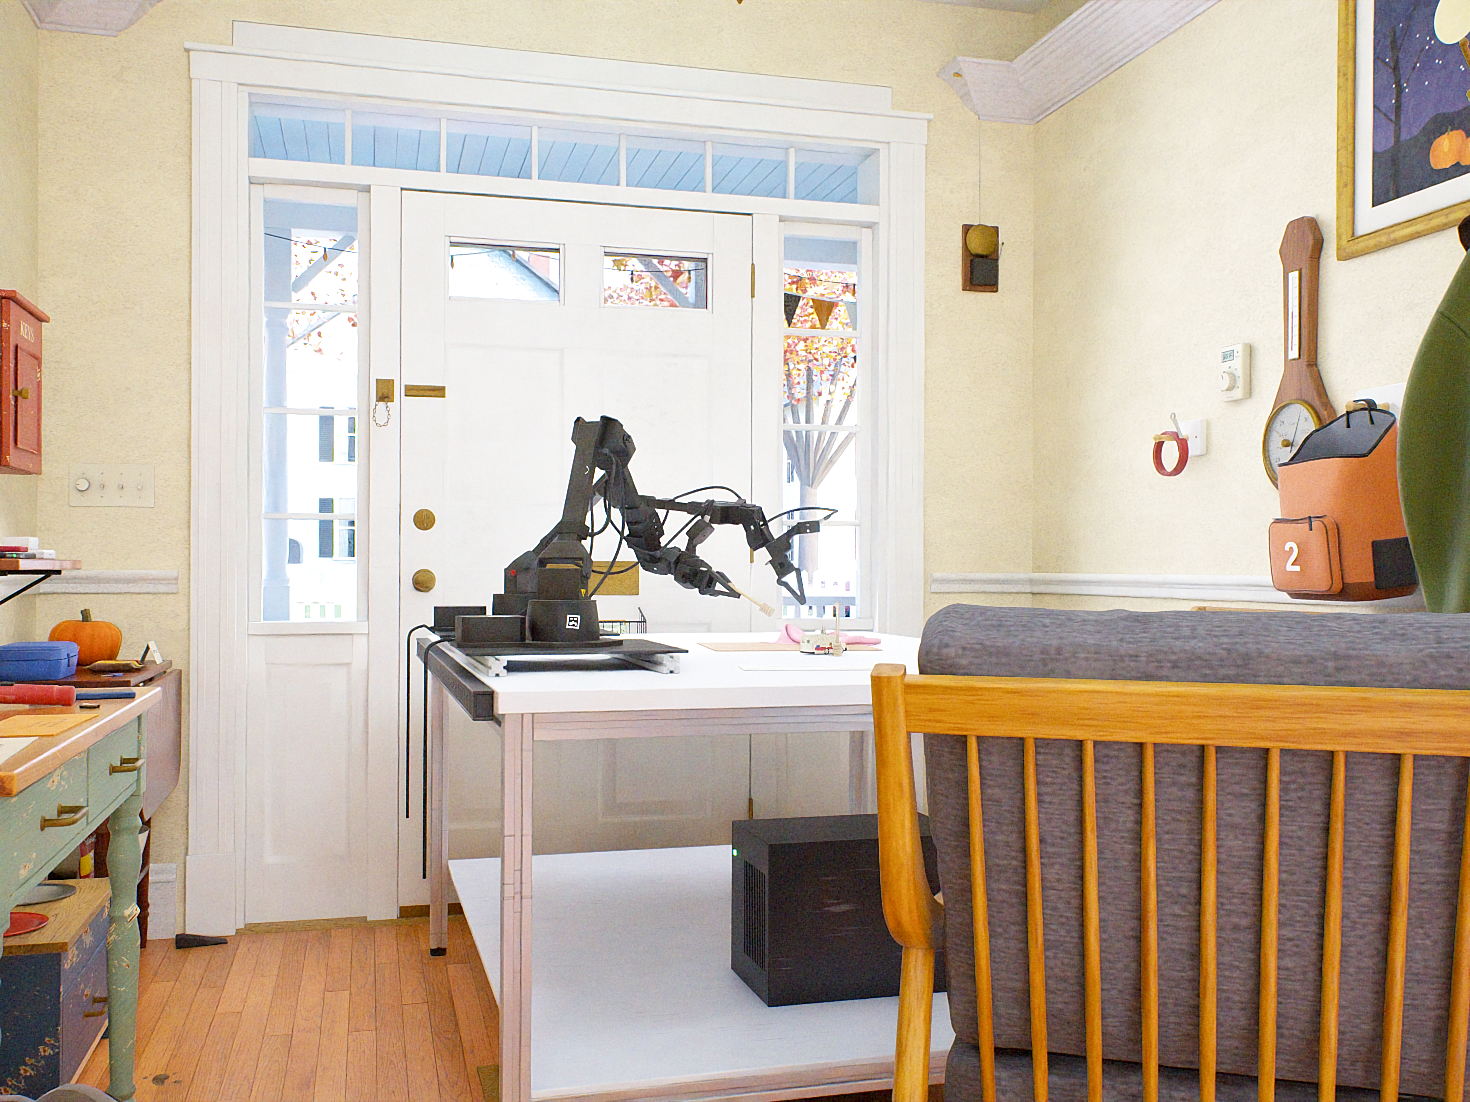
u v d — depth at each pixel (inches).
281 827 149.67
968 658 54.04
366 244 152.31
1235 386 128.81
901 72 165.97
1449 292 82.85
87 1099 83.61
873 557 166.52
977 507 168.34
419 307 151.55
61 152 142.36
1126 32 145.63
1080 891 55.19
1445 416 82.85
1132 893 54.53
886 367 165.37
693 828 159.24
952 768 55.74
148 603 144.30
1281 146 124.31
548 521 155.08
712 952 106.50
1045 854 55.16
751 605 161.07
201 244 144.71
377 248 150.32
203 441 144.68
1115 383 151.45
